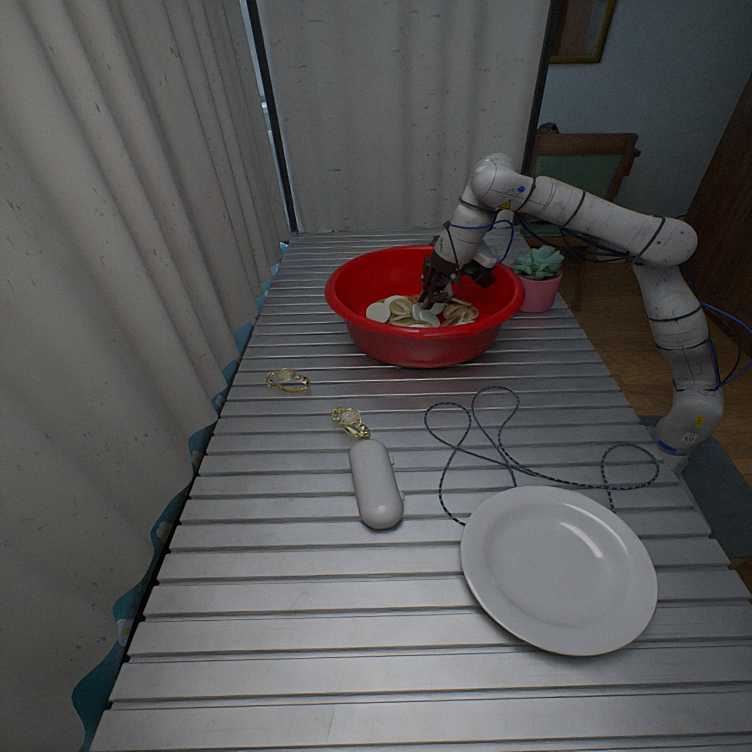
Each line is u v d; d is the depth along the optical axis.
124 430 0.552
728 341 2.092
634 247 0.752
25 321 0.411
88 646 0.475
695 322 0.830
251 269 1.090
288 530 0.624
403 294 1.112
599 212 0.731
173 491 0.665
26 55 0.406
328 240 1.422
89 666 0.488
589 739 0.444
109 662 0.658
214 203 0.854
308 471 0.710
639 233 0.737
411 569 0.577
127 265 0.557
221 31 0.913
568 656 0.495
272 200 1.324
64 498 0.441
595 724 0.447
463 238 0.802
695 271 2.273
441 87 1.210
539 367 0.899
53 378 0.445
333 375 0.890
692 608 0.532
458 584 0.560
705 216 2.191
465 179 1.380
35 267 0.409
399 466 0.710
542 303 1.041
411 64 1.174
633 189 2.685
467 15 1.096
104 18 0.534
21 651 0.408
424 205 1.446
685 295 0.834
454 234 0.805
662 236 0.736
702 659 0.490
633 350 2.049
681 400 0.939
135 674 0.489
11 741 0.364
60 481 0.434
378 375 0.888
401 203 1.428
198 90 0.813
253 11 1.057
